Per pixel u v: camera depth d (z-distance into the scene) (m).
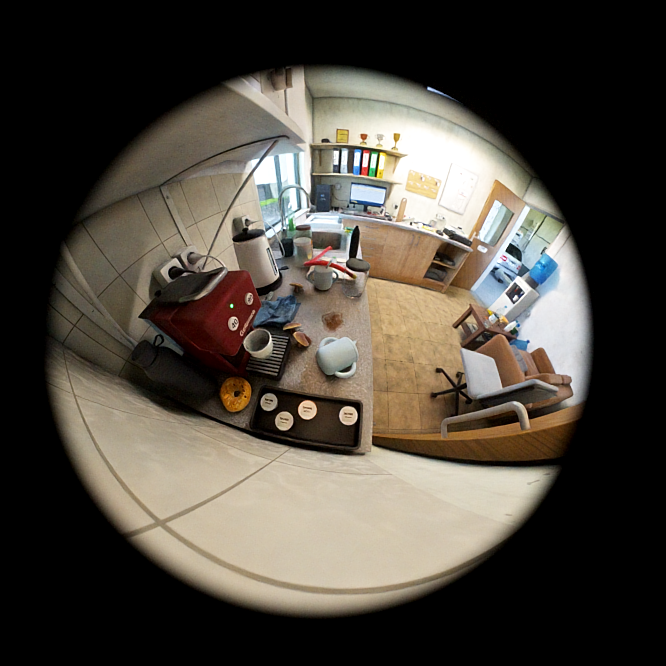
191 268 0.330
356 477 0.119
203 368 0.362
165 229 0.236
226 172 0.336
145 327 0.251
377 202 1.493
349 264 0.427
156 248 0.232
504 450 0.075
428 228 1.397
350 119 0.713
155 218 0.195
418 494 0.070
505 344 0.769
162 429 0.094
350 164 1.226
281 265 0.672
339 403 0.315
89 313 0.106
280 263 0.685
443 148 0.686
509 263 2.461
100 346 0.137
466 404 1.050
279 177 0.810
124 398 0.101
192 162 0.129
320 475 0.118
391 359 1.372
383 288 2.034
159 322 0.172
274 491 0.070
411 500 0.063
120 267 0.156
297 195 1.289
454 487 0.069
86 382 0.055
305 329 0.440
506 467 0.063
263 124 0.080
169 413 0.164
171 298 0.173
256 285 0.504
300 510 0.054
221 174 0.320
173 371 0.200
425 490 0.077
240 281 0.212
